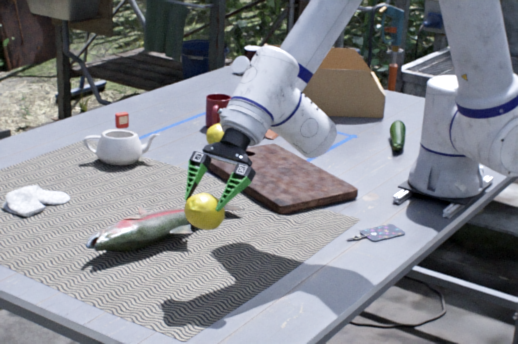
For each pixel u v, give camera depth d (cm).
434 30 451.6
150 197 235.6
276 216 226.7
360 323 350.3
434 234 222.7
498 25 205.4
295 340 174.7
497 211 415.4
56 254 203.3
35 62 686.2
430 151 238.1
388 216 231.5
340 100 305.1
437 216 233.0
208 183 246.3
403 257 210.1
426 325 353.0
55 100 594.5
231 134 185.0
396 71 394.7
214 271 199.2
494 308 368.0
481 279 391.4
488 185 247.8
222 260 204.3
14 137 273.3
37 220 219.4
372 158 270.7
